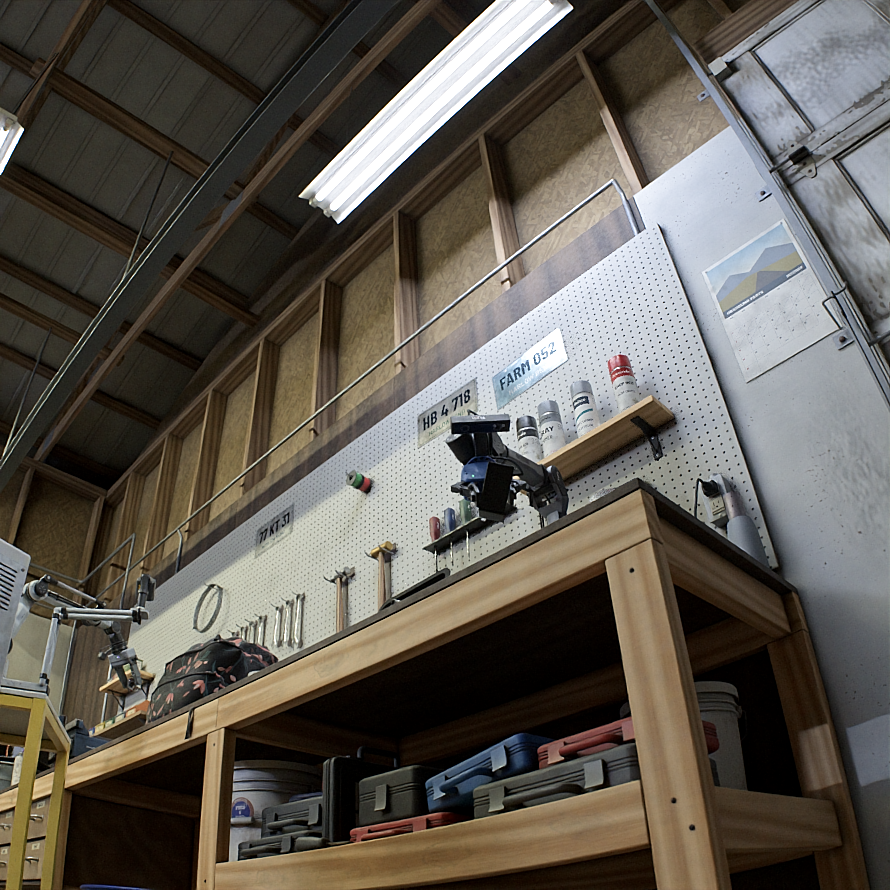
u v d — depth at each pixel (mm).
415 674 1756
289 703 1637
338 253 4472
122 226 4808
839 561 1484
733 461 1755
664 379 2020
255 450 4021
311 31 4394
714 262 2077
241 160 2343
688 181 2286
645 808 924
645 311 2174
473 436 1595
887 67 1797
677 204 2284
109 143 4476
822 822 1168
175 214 2619
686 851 853
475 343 2802
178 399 5714
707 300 2044
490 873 1054
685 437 1892
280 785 1907
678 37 2467
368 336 3741
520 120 3413
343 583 2769
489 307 2829
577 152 3036
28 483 5338
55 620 2171
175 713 2002
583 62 3062
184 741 1906
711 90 2226
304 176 4997
